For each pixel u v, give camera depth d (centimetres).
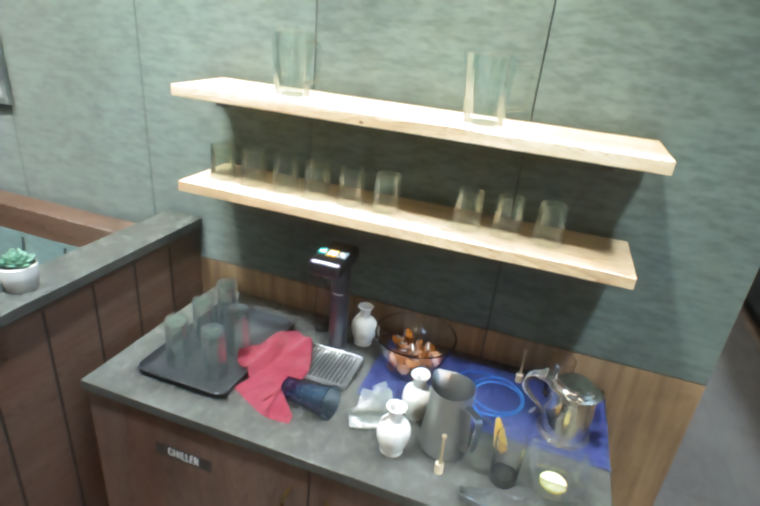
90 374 136.2
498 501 111.4
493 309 152.1
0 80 180.5
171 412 126.5
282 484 123.4
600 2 115.2
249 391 135.5
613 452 156.6
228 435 122.4
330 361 149.8
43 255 189.5
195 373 139.6
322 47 139.9
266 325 163.5
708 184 121.4
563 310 145.0
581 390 123.6
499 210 140.5
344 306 148.3
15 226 191.2
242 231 172.2
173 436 130.7
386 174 147.5
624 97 120.5
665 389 143.7
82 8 160.6
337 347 153.8
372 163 147.7
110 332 148.9
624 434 153.1
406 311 162.5
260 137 156.6
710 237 125.5
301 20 139.1
